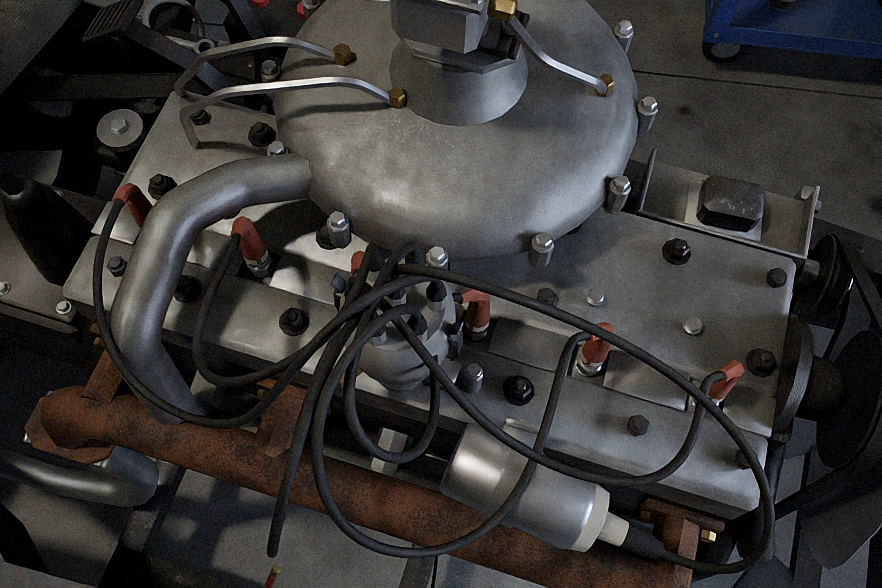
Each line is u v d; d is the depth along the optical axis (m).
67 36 1.431
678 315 0.752
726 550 0.840
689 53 1.886
